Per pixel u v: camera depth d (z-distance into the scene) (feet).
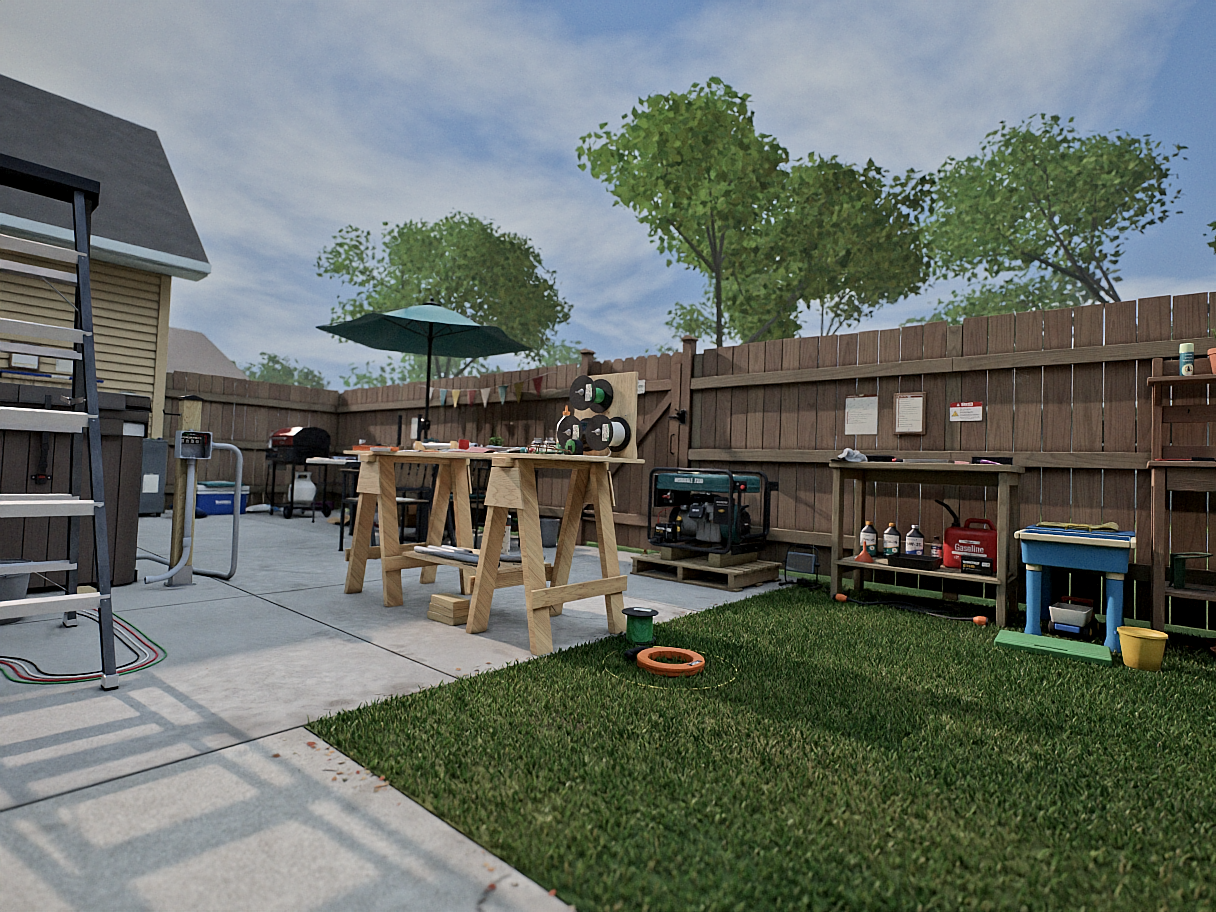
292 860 3.777
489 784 4.665
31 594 10.398
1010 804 4.633
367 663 7.496
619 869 3.739
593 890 3.615
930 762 5.342
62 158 24.816
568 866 3.824
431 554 10.485
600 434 9.119
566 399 20.489
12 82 27.094
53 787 4.493
